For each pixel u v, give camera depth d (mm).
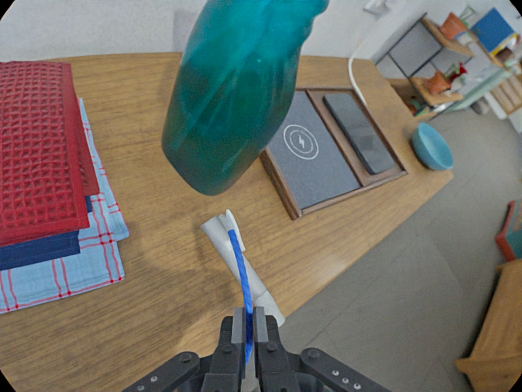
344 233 339
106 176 232
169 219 244
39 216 179
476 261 2047
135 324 196
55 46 261
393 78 2357
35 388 146
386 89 605
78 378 163
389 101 582
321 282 290
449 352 1461
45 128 204
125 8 269
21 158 186
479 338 1502
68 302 181
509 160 4042
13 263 166
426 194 480
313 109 407
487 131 4034
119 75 286
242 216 281
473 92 2875
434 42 2162
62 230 187
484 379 1297
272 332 142
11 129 190
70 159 205
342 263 316
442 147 549
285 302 261
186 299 221
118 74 286
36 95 212
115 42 300
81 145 220
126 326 192
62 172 198
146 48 332
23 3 196
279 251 283
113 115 263
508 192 3267
